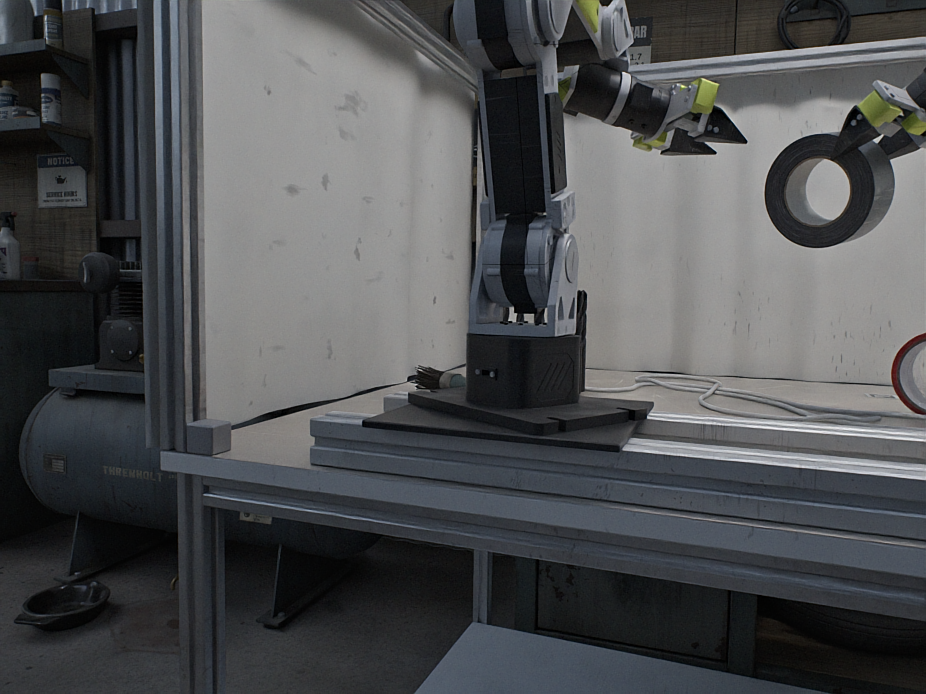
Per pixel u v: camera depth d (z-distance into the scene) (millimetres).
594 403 608
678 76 1237
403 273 1117
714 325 1276
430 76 1217
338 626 1878
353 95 967
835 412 904
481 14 525
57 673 1633
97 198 2744
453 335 1333
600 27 695
